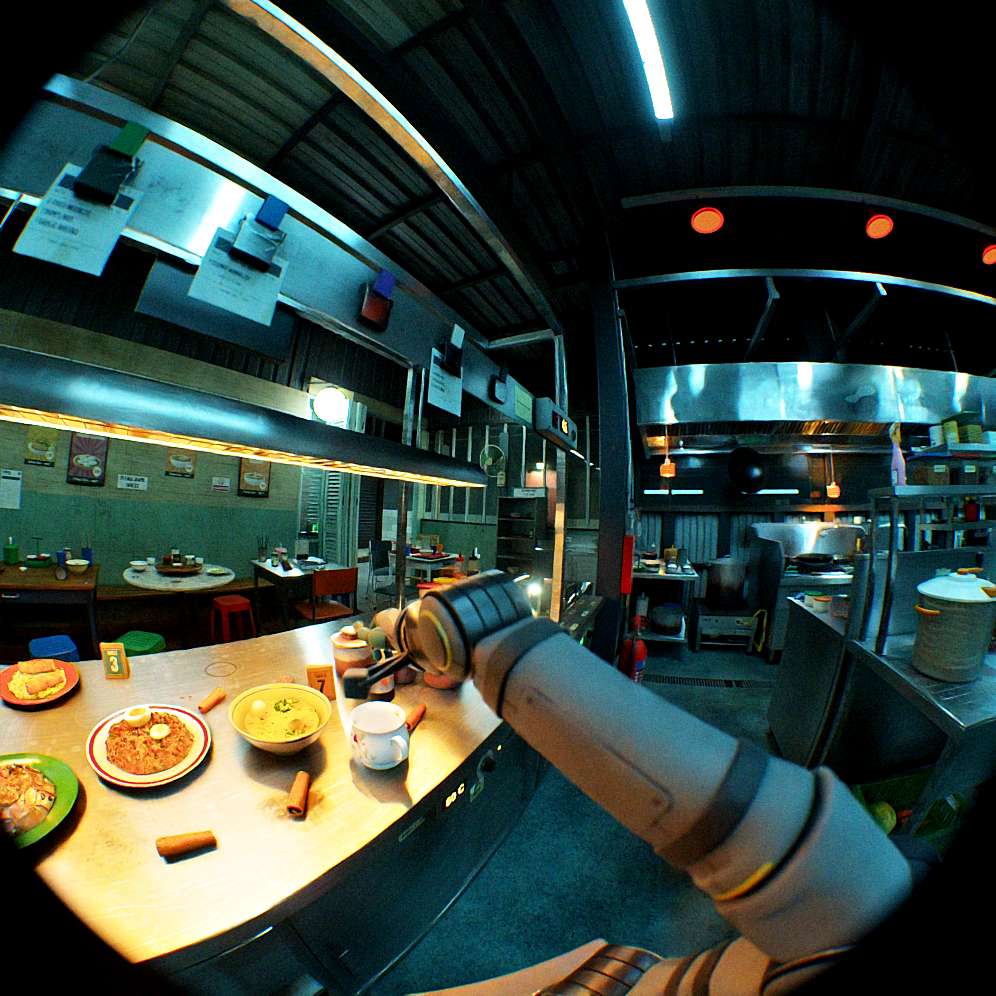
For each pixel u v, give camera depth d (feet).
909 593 1.840
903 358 6.459
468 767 1.465
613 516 5.537
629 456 5.674
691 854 0.207
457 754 1.487
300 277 0.799
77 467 4.601
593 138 4.155
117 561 5.605
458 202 1.662
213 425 1.197
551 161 5.105
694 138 3.648
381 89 2.138
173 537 7.284
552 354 15.061
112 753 0.595
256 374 9.899
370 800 1.054
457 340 1.470
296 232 0.753
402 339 1.216
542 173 5.401
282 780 1.031
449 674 0.616
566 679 0.447
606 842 2.579
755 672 6.345
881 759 1.447
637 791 0.293
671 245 5.888
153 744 0.776
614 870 2.098
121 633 5.347
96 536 5.088
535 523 13.148
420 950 1.123
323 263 0.862
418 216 6.848
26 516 3.154
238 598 7.367
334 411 11.381
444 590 0.644
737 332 10.481
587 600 4.951
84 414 0.662
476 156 5.094
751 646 7.435
